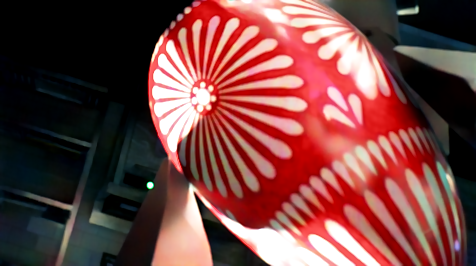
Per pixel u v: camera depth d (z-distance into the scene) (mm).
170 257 70
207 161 86
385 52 271
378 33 280
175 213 79
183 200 88
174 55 98
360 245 68
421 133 75
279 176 74
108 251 2940
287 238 74
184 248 76
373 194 68
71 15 2582
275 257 78
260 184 76
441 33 1809
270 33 87
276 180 75
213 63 89
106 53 2942
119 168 2571
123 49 2810
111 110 3449
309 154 73
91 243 2948
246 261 3020
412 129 75
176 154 96
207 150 85
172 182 87
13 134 3099
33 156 3177
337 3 321
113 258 2920
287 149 75
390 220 67
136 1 2242
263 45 86
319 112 75
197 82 90
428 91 81
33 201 2802
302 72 80
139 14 2352
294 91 78
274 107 78
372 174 69
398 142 72
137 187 2559
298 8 93
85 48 2964
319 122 74
